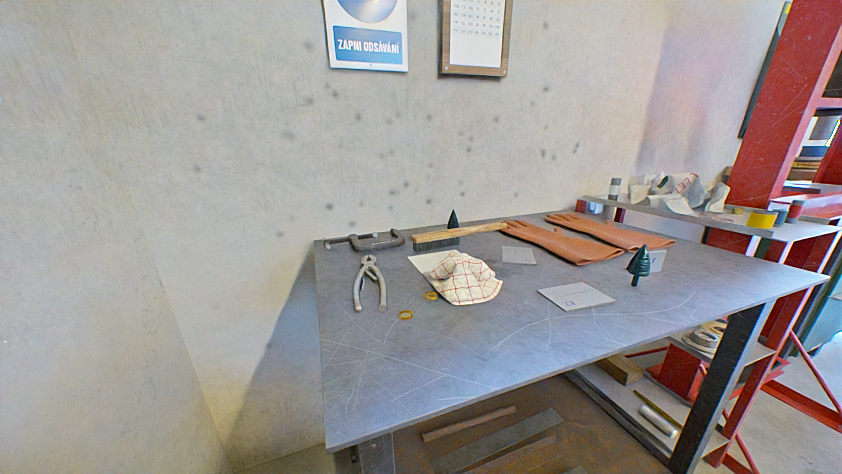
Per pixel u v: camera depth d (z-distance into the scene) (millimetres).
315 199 799
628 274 567
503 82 874
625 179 1187
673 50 1055
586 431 908
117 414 534
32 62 466
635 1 938
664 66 1065
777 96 776
